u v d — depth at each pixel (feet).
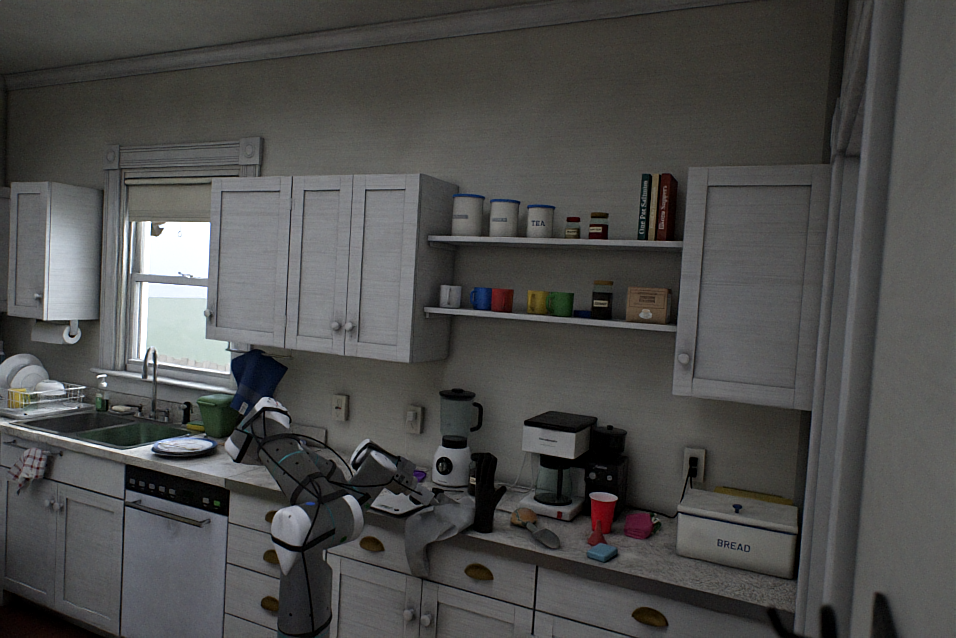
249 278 9.661
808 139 7.451
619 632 6.507
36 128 13.369
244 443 6.100
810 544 5.304
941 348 1.136
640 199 7.584
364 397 10.075
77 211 12.074
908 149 1.728
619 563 6.579
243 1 9.149
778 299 6.668
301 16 9.553
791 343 6.624
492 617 7.051
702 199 6.937
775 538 6.464
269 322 9.513
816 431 5.273
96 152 12.603
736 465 7.831
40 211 11.670
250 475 8.736
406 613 7.375
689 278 7.006
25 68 12.954
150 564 9.297
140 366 12.357
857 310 2.146
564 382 8.718
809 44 7.431
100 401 11.903
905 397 1.459
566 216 8.669
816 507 5.240
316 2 9.037
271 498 8.235
